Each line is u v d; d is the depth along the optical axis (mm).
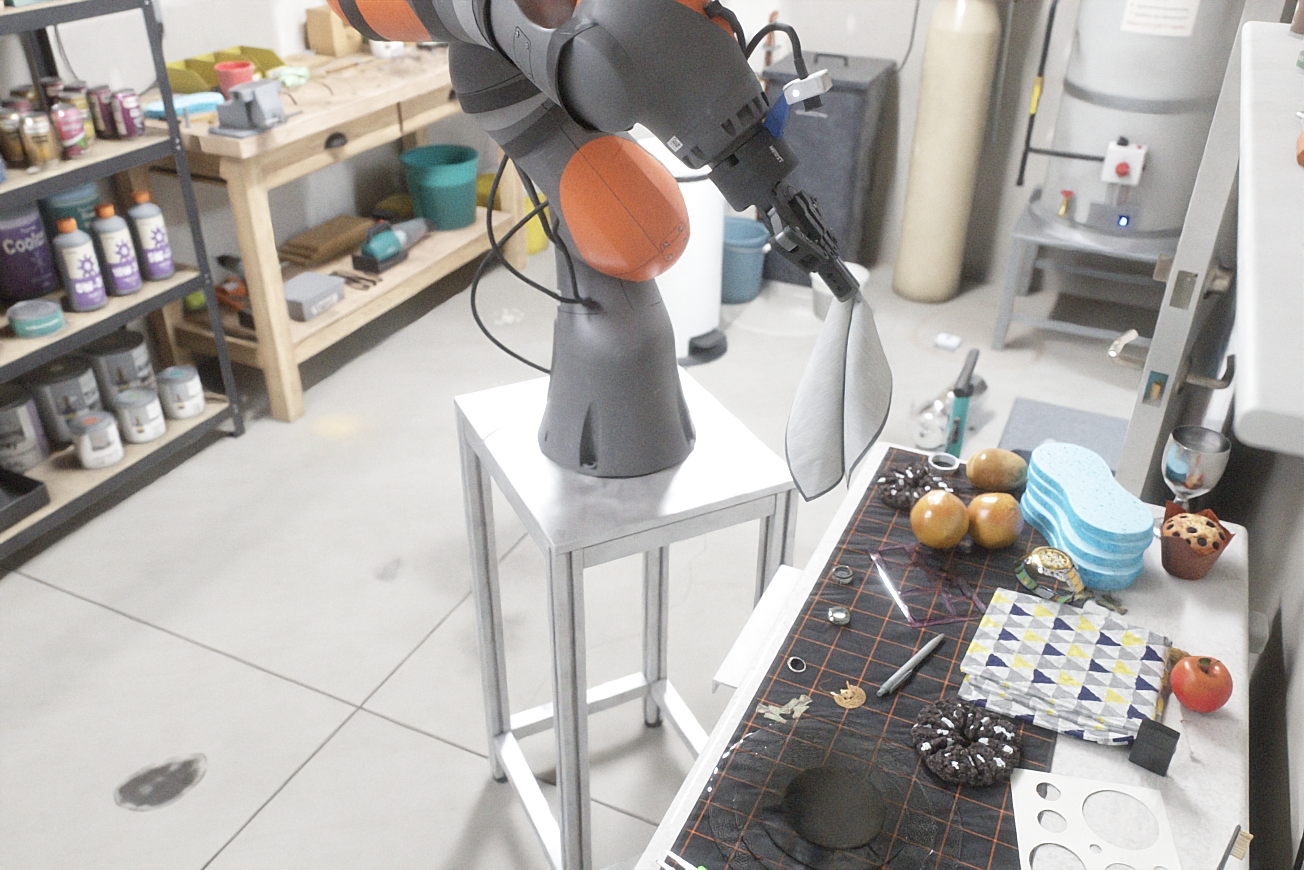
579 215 1345
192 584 2693
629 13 908
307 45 3819
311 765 2205
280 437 3298
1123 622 1288
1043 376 3700
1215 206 1460
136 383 3167
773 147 967
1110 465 3210
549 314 4081
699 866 1018
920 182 3997
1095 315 4133
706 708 2354
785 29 935
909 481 1556
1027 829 1058
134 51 3193
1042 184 4155
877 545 1452
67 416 2999
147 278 2952
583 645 1515
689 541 2871
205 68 3312
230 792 2143
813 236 993
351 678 2419
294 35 3752
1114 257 4168
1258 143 810
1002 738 1141
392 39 1174
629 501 1496
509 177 4229
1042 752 1144
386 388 3571
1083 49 3418
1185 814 1079
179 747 2241
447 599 2656
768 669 1246
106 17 3085
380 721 2310
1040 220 3689
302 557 2792
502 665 2016
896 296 4264
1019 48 3966
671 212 1362
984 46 3713
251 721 2305
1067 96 3532
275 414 3378
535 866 2006
